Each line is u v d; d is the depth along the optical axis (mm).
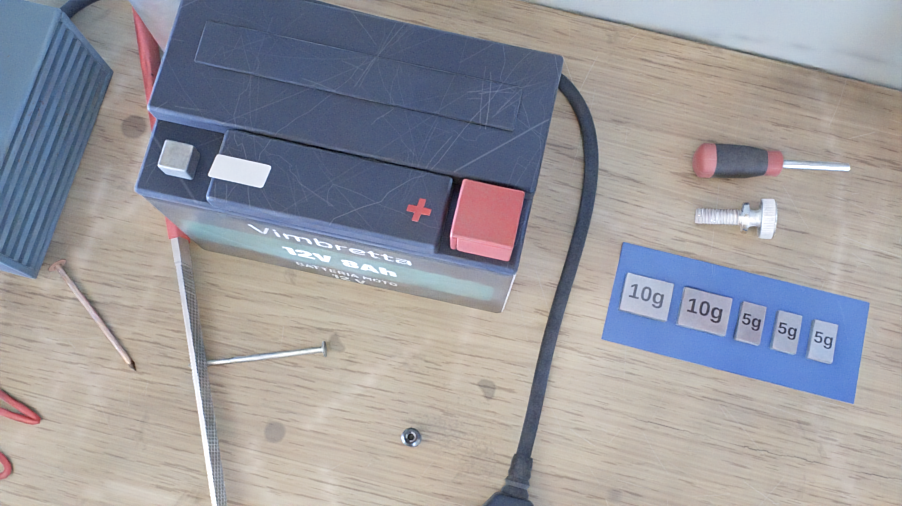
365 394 416
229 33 339
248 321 423
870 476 411
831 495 409
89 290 425
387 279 399
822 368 421
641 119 448
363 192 328
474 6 460
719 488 409
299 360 419
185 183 339
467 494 407
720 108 449
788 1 410
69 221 432
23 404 413
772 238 435
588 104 449
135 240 430
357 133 333
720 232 435
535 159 331
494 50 341
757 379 420
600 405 416
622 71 453
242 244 393
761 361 421
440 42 341
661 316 421
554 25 458
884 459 413
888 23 406
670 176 441
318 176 329
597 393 417
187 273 417
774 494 409
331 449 410
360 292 426
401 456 410
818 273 432
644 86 452
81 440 410
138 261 428
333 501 405
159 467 408
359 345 421
